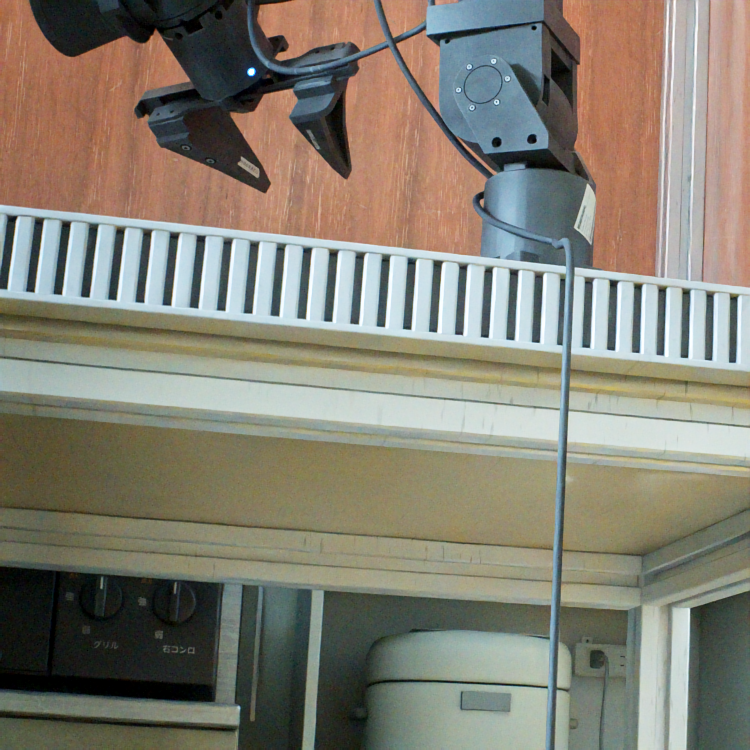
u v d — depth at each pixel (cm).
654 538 150.5
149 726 169.6
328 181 166.2
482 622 241.0
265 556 152.3
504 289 81.7
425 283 80.6
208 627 176.1
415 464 118.7
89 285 76.2
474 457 115.5
